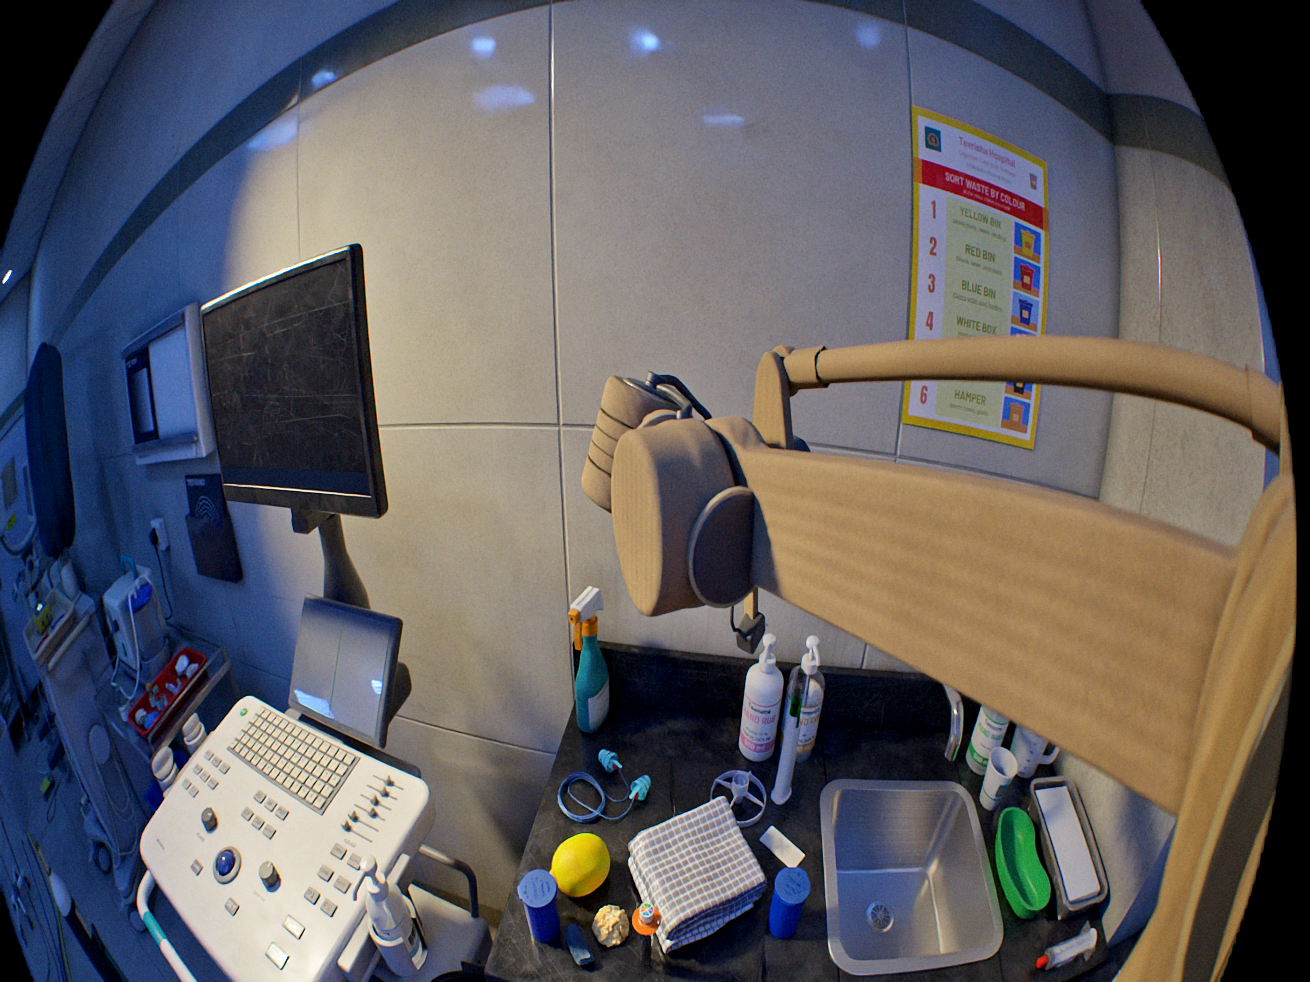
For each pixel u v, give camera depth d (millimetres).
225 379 717
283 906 596
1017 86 516
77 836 1274
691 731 1034
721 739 1015
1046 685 118
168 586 1429
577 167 762
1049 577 115
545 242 818
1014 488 133
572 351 879
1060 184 556
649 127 719
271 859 653
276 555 1205
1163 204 343
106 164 822
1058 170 547
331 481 716
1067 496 117
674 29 646
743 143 701
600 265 817
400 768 899
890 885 908
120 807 1202
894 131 632
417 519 1065
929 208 662
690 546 271
